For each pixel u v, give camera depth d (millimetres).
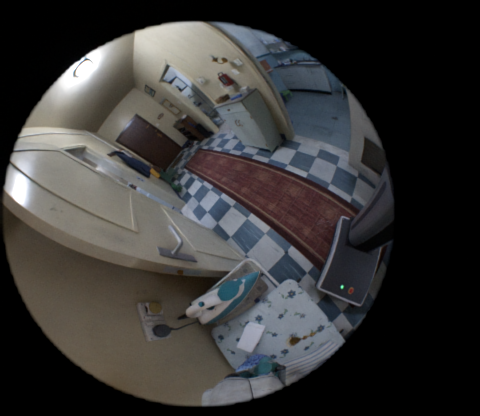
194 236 805
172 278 578
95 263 337
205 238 941
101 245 216
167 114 3111
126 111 2496
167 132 3486
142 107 2641
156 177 2631
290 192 1098
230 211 1593
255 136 1369
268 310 239
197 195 2241
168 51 572
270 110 1043
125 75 1140
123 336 188
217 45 362
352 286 241
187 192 2527
